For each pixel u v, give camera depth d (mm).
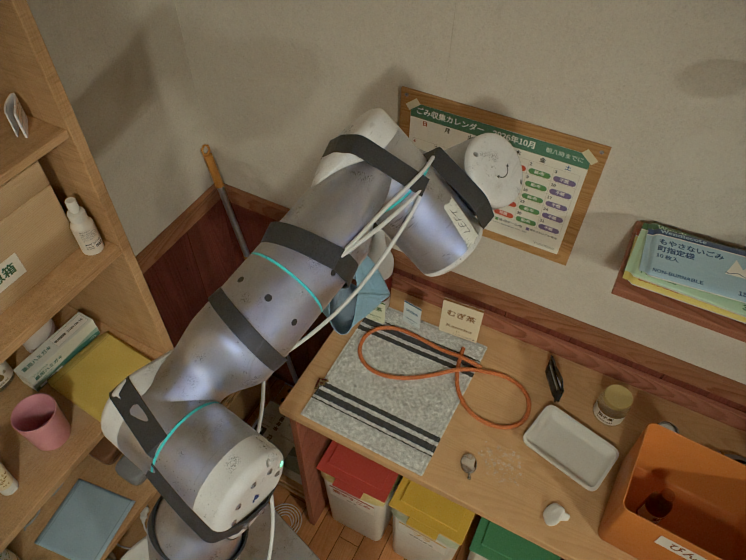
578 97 1024
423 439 1328
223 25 1298
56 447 1068
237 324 607
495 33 1017
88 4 1132
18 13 672
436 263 750
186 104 1477
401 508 1650
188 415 596
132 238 1480
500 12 989
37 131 788
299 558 1256
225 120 1510
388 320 1540
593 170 1098
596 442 1314
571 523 1215
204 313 627
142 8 1249
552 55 996
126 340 1225
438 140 1220
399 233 720
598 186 1123
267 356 619
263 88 1370
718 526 1208
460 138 1190
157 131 1421
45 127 794
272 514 774
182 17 1340
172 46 1364
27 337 857
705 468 1179
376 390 1408
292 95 1341
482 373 1444
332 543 2010
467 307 1316
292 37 1230
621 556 1174
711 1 836
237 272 650
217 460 568
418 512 1643
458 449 1318
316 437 1679
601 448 1311
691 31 873
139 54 1287
